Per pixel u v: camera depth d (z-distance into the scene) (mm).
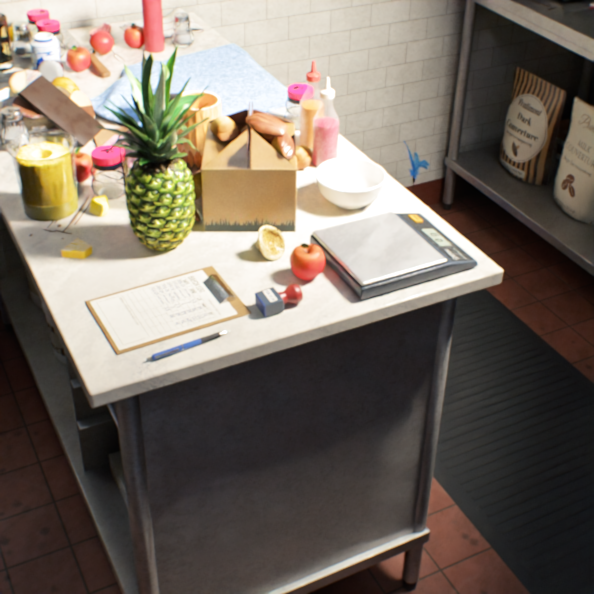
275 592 1908
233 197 1694
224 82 2307
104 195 1787
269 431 1659
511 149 3357
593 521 2336
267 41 2941
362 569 2000
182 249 1682
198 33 2602
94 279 1597
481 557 2241
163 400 1502
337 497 1852
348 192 1753
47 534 2265
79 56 2314
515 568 2214
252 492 1722
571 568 2215
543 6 2876
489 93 3494
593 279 3243
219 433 1602
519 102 3312
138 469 1542
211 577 1792
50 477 2418
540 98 3238
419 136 3439
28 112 1982
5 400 2655
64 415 2323
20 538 2253
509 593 2158
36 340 2566
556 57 3562
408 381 1772
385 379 1737
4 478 2411
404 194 1871
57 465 2453
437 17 3204
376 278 1558
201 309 1526
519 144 3313
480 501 2381
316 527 1869
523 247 3404
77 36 2558
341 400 1708
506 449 2538
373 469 1861
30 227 1731
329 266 1649
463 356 2864
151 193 1582
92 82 2298
